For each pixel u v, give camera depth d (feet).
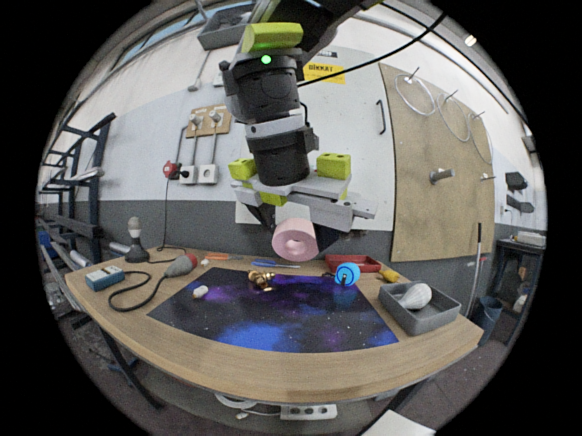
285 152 0.470
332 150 1.765
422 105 2.185
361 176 1.773
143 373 1.414
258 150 0.478
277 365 0.587
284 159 0.482
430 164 2.261
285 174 0.512
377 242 2.431
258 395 0.452
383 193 1.776
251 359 0.608
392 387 0.440
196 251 2.321
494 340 1.269
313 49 0.364
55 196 2.725
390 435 0.179
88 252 2.673
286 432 0.869
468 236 2.303
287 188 0.521
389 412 0.312
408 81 2.144
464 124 2.144
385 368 0.504
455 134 2.184
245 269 1.845
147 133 2.418
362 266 1.846
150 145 2.431
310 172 0.583
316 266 2.107
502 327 1.407
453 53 1.939
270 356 0.644
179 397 1.041
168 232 2.512
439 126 2.197
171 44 2.240
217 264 1.898
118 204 2.524
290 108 0.405
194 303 1.001
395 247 2.362
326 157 0.500
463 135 2.170
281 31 0.215
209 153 2.417
